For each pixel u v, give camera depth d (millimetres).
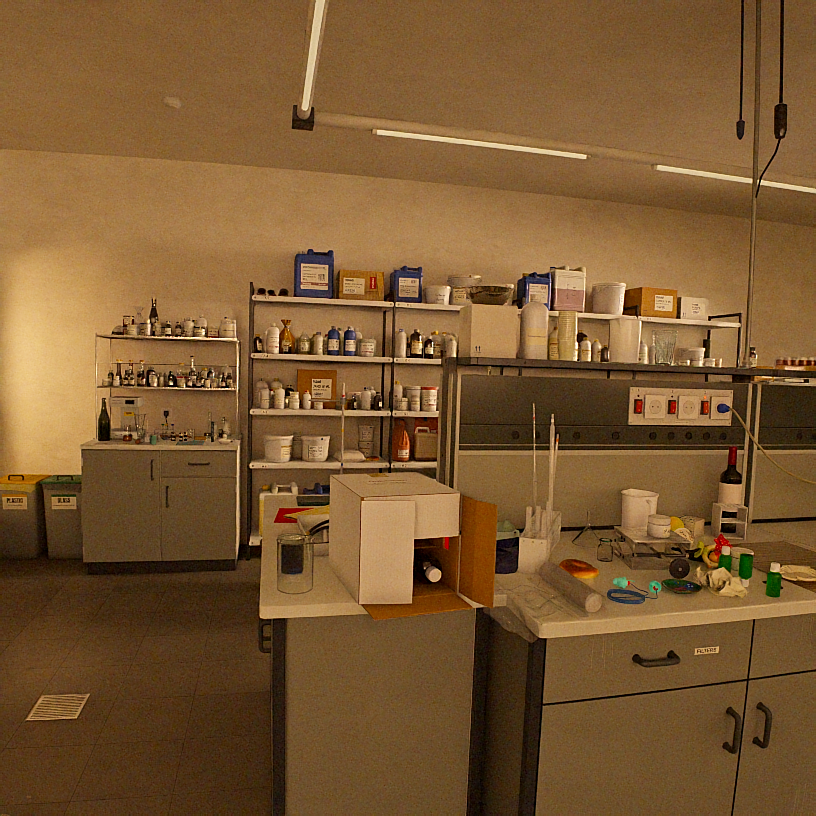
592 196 5354
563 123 3797
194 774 2125
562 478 2154
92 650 3028
